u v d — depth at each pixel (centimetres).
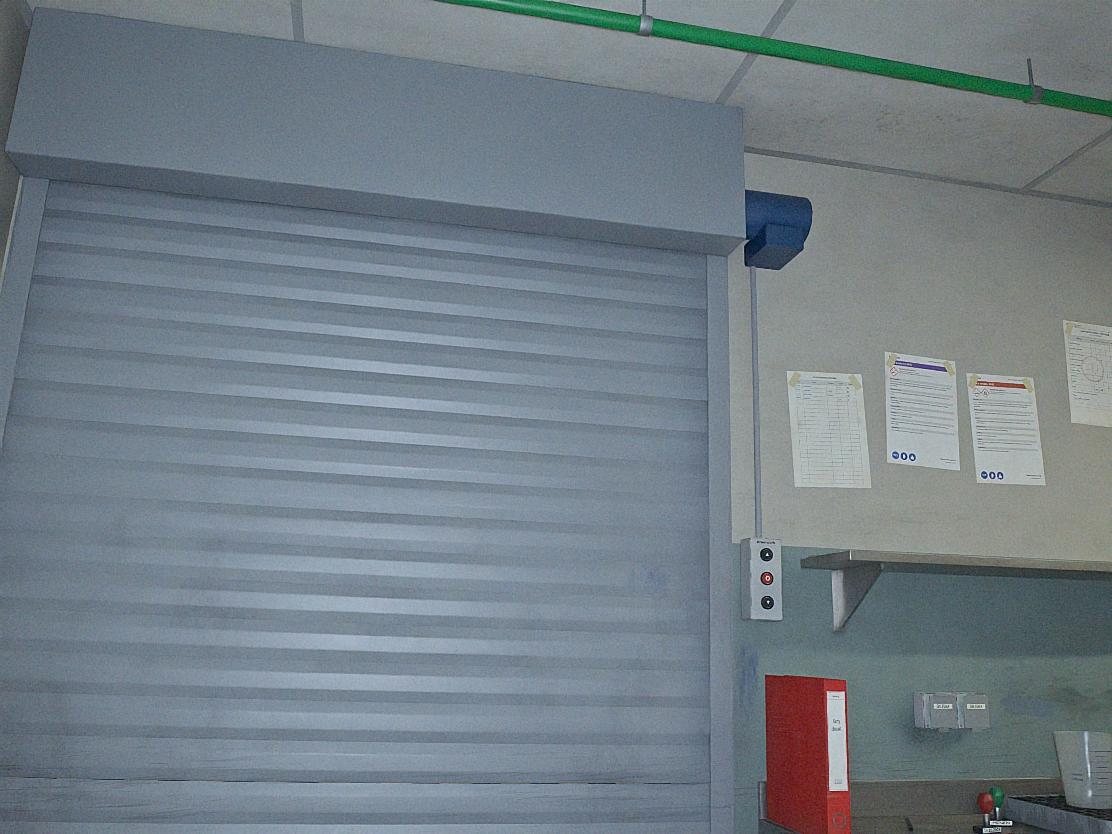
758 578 214.5
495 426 212.9
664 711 204.7
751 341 234.9
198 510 194.4
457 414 212.3
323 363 208.3
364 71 207.7
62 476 190.1
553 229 217.2
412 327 215.1
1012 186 260.8
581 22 181.6
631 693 203.6
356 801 186.1
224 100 199.2
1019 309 254.7
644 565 212.3
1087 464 247.8
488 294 220.9
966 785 218.0
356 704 191.8
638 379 222.9
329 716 189.6
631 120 219.2
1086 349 256.3
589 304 225.7
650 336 227.7
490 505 207.5
